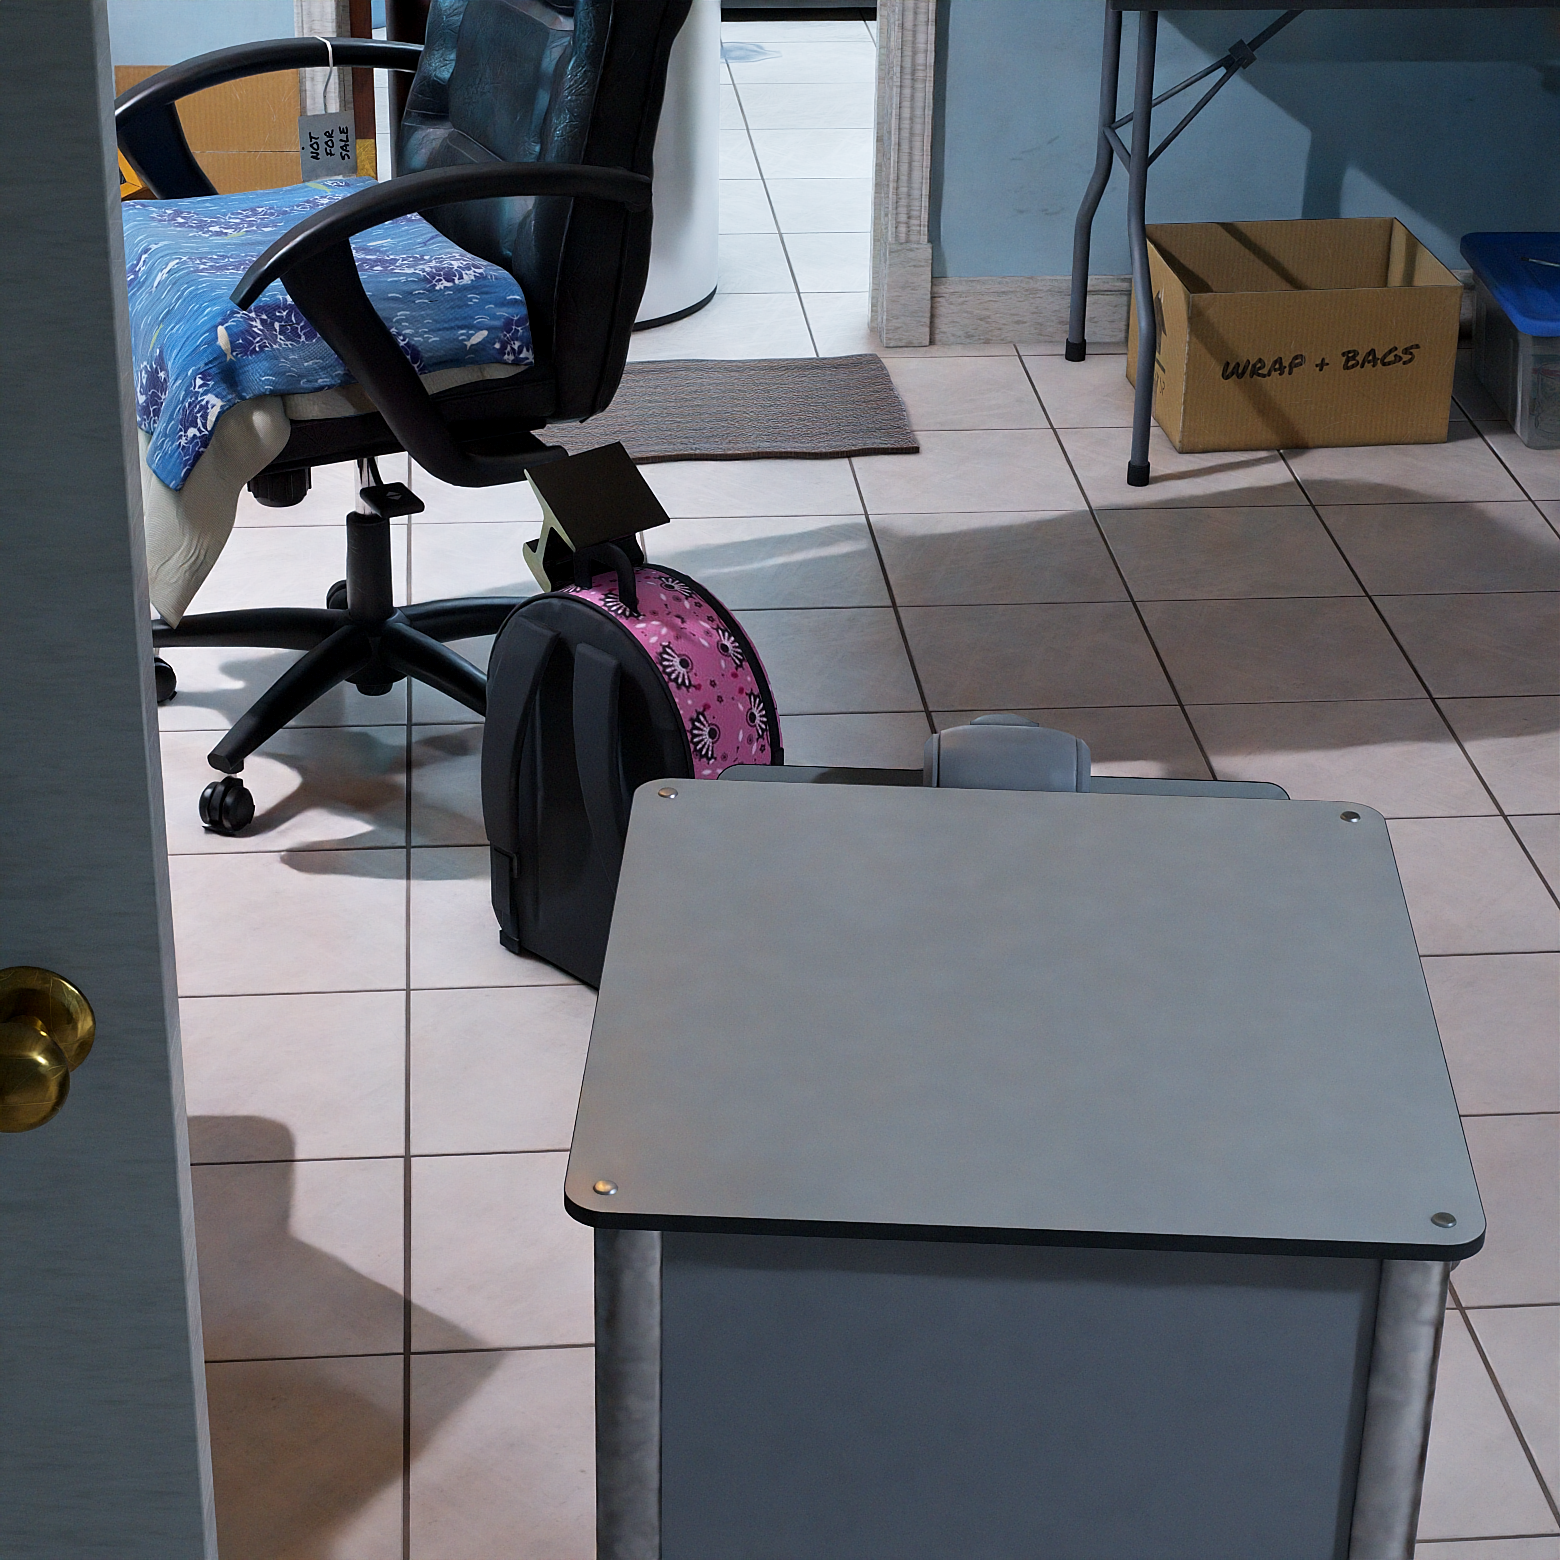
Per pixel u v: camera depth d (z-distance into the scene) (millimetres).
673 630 3309
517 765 3408
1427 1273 1606
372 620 3982
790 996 1780
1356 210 5265
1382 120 5204
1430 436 4933
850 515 4667
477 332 3654
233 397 3541
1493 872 3771
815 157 6173
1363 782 3964
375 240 3763
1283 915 1866
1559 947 3623
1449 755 4031
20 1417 1694
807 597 4412
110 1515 1722
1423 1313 1616
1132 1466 1671
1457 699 4170
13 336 1441
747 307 5427
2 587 1493
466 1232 3117
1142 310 4688
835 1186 1622
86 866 1556
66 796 1540
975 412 5025
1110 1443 1665
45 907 1565
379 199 3469
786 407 5013
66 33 1384
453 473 3641
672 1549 1706
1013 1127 1671
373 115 5185
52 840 1549
